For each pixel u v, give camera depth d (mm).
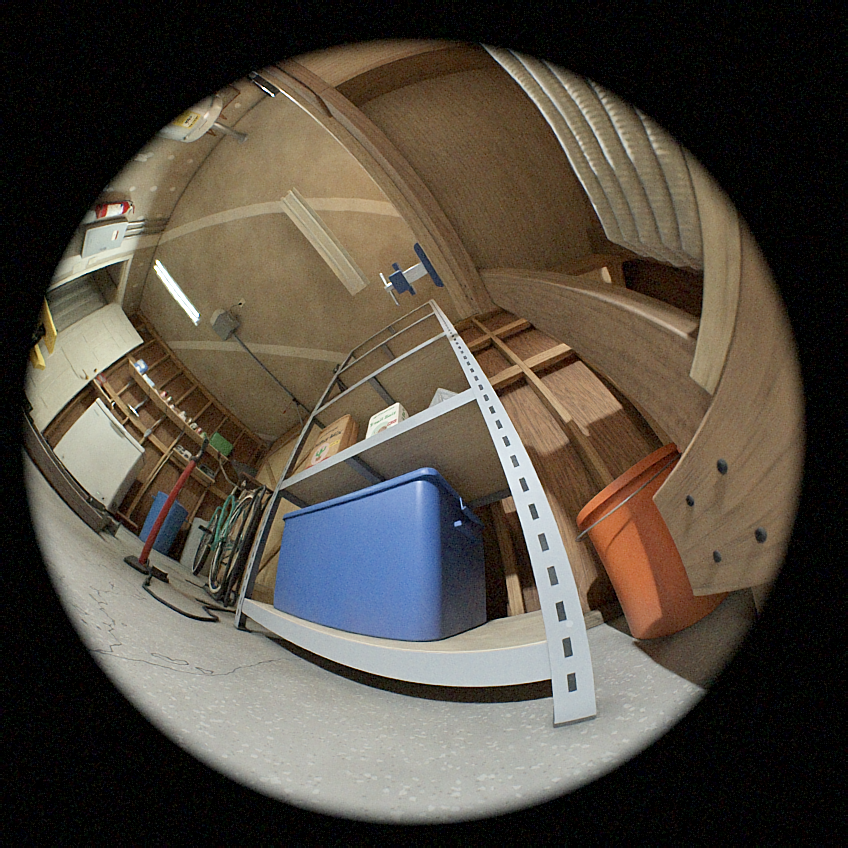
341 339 2201
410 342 1165
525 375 1055
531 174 265
